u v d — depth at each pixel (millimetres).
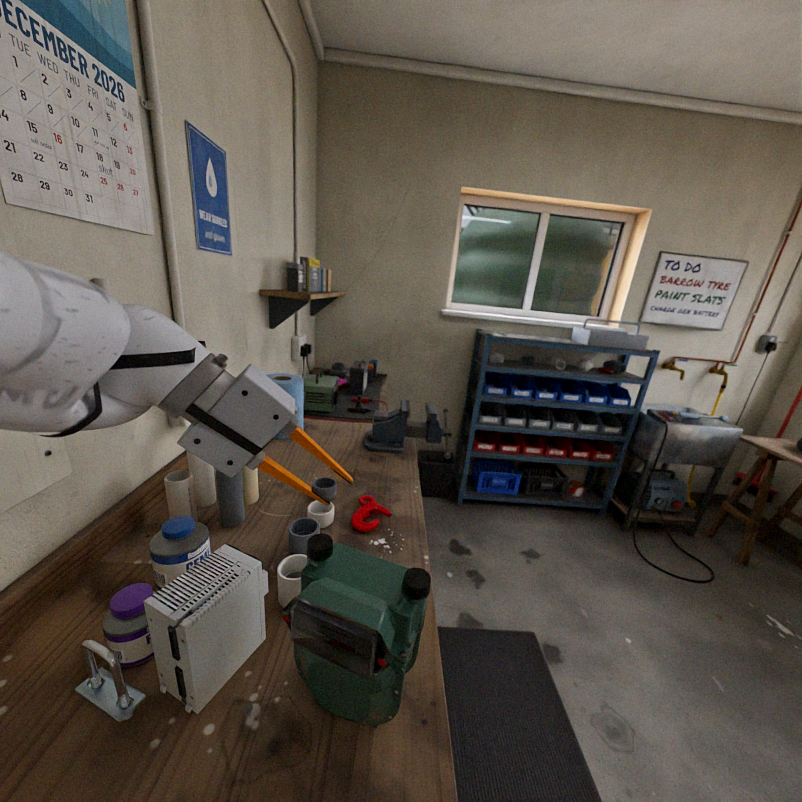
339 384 1983
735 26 1442
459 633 1551
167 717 433
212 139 937
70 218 556
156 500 796
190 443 367
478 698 1309
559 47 1661
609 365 2305
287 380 1189
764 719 1340
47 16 491
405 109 1952
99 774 379
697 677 1472
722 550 2308
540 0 1414
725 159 2063
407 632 379
